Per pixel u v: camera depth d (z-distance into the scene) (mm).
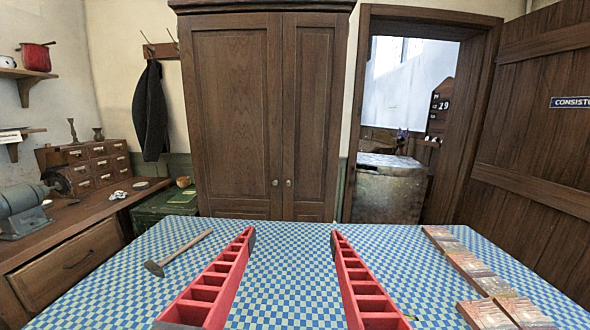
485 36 1151
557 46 744
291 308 444
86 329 351
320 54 731
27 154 896
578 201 686
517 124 983
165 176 1469
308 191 896
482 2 1054
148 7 1127
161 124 1190
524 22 895
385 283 517
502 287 456
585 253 651
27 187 648
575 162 712
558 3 718
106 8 1127
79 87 1171
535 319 357
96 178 1110
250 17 698
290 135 821
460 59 1393
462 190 1403
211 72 761
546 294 433
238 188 903
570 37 685
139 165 1460
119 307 413
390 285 509
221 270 94
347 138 1333
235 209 933
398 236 737
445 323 395
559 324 350
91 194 1049
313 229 785
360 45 1153
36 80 817
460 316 408
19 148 857
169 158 1425
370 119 3999
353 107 1262
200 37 724
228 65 752
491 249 639
